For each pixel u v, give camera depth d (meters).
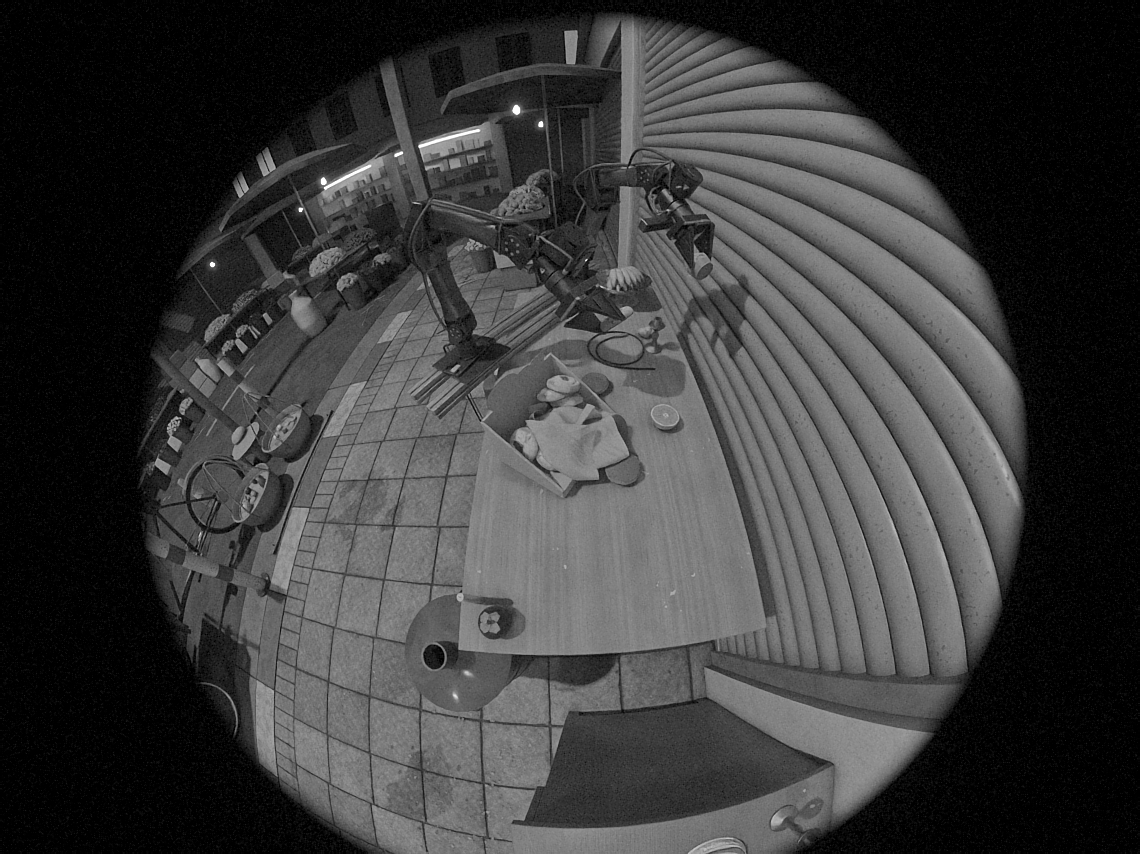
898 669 0.237
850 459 0.413
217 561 1.131
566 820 0.274
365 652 0.977
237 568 1.127
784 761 0.328
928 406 0.240
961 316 0.157
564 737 0.643
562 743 0.602
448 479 1.469
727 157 0.561
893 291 0.257
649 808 0.293
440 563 1.225
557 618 0.462
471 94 1.596
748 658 0.723
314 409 1.887
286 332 3.046
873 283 0.292
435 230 0.460
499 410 0.540
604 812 0.295
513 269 2.415
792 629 0.561
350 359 2.227
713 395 1.025
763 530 0.729
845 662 0.359
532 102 2.211
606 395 0.735
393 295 2.955
